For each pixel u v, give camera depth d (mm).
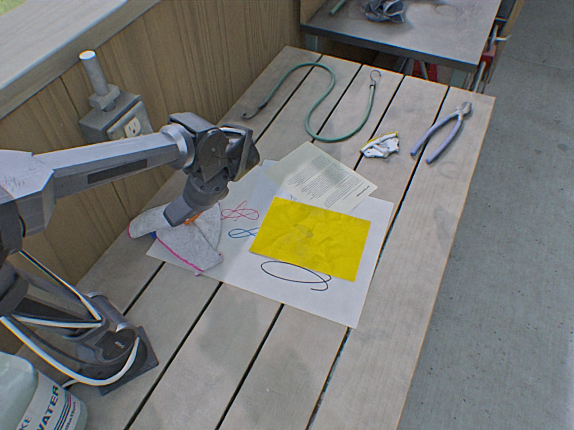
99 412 656
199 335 729
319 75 1184
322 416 647
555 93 2489
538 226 1909
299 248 833
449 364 1542
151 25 794
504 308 1671
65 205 752
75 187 425
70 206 764
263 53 1249
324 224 867
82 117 721
